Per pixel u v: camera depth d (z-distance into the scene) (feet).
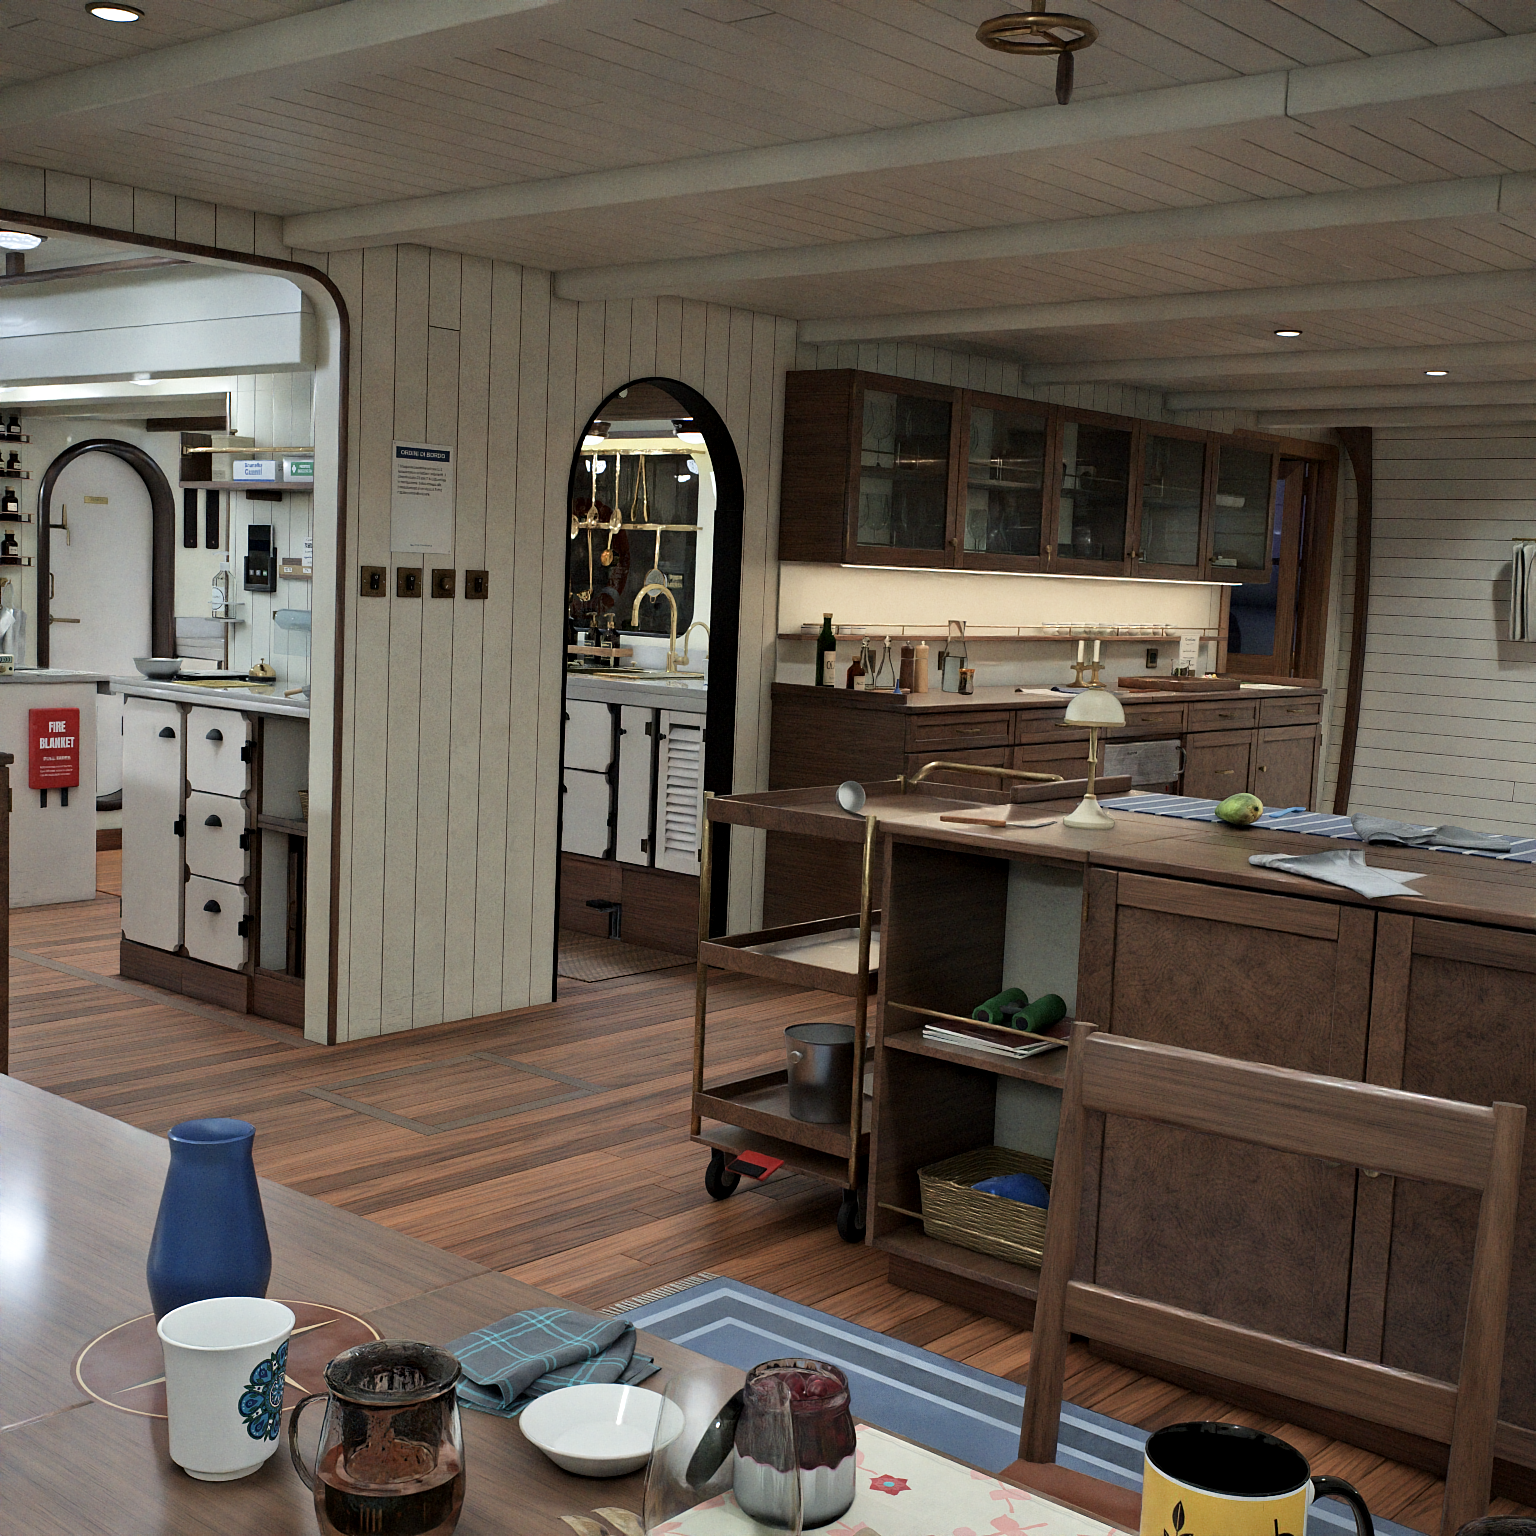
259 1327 4.117
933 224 14.862
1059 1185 6.117
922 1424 9.865
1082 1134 6.118
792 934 13.760
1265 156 12.097
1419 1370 9.459
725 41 9.983
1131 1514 5.800
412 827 17.493
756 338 20.352
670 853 21.494
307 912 17.094
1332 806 31.952
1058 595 25.261
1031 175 12.933
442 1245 12.187
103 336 18.478
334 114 12.039
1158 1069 5.963
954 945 12.073
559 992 19.479
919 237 15.354
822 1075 12.844
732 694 20.607
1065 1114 6.127
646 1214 12.938
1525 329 19.277
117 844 27.385
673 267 17.111
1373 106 9.860
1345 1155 5.618
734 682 20.581
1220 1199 10.117
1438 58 9.576
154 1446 4.102
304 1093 15.482
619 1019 18.435
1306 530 31.343
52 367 19.114
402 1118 14.893
